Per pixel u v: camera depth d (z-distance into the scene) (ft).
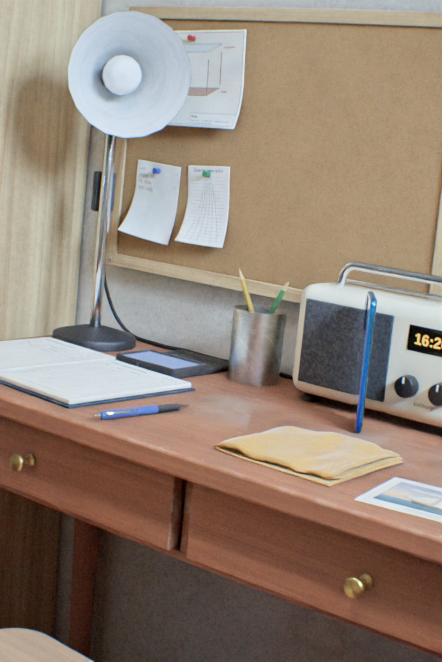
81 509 4.414
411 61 4.874
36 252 5.998
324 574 3.732
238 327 5.176
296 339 5.435
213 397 4.873
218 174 5.559
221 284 5.582
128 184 5.931
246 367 5.170
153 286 5.968
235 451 4.050
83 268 6.274
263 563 3.885
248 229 5.475
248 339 5.148
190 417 4.496
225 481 3.848
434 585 3.481
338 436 4.279
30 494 4.590
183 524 4.174
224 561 3.990
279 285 5.378
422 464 4.143
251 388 5.118
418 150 4.887
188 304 5.830
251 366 5.164
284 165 5.322
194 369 5.227
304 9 5.176
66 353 5.236
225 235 5.563
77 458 4.407
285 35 5.266
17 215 5.847
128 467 4.243
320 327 4.837
